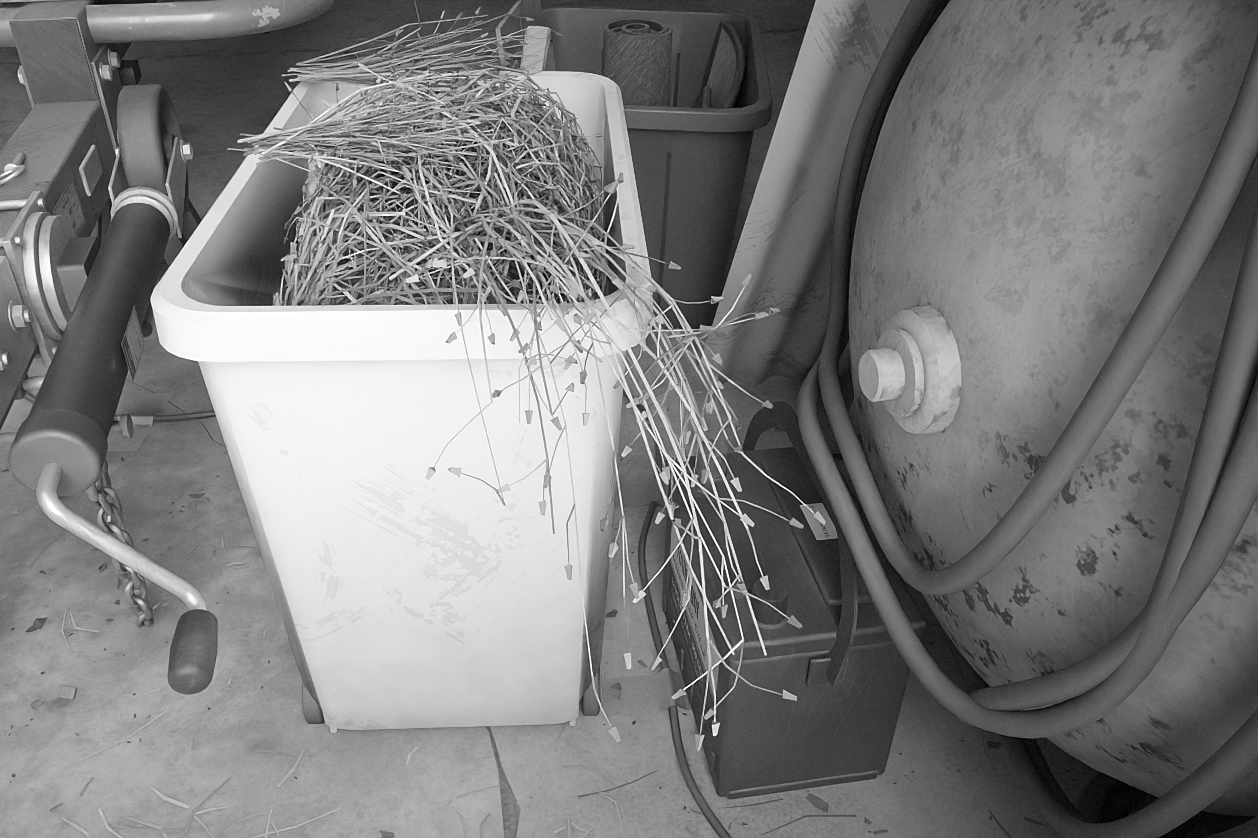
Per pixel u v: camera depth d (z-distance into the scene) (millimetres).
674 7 3463
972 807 936
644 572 1172
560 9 1868
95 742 978
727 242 1559
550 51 1423
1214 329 484
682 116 1399
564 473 795
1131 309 517
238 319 685
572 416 763
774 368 1512
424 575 853
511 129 874
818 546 910
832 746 921
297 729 995
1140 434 522
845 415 821
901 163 720
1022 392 588
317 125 784
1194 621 527
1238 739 503
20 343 926
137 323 926
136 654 1070
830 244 1274
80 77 1275
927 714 1022
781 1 3562
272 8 1354
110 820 910
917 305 683
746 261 1255
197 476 1318
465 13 3346
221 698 1024
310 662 917
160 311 695
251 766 959
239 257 851
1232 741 508
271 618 1115
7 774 948
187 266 744
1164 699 567
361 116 960
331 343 696
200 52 2920
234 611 1123
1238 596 504
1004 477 616
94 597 1137
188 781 945
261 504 804
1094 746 654
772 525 945
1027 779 805
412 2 3459
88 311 894
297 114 1049
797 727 897
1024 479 599
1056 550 591
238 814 917
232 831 903
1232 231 476
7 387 885
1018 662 676
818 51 986
